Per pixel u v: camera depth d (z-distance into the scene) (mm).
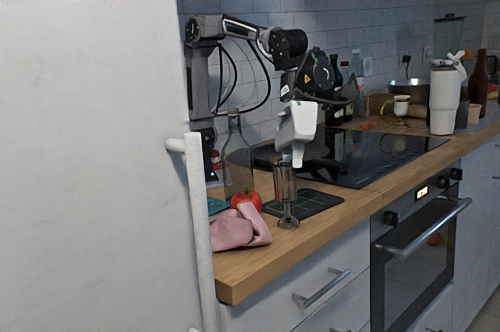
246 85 1564
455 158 1421
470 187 1644
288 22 1681
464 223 1654
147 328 637
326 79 849
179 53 608
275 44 888
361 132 1702
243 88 1555
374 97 2161
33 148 487
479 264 1864
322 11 1826
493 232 1949
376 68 2225
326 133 1724
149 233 614
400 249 1171
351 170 1259
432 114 1595
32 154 487
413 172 1225
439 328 1605
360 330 1154
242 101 1560
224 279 748
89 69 519
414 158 1335
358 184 1144
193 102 1161
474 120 1721
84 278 554
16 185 481
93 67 522
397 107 1737
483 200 1781
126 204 580
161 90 594
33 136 485
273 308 860
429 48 2613
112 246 575
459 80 1537
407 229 1288
